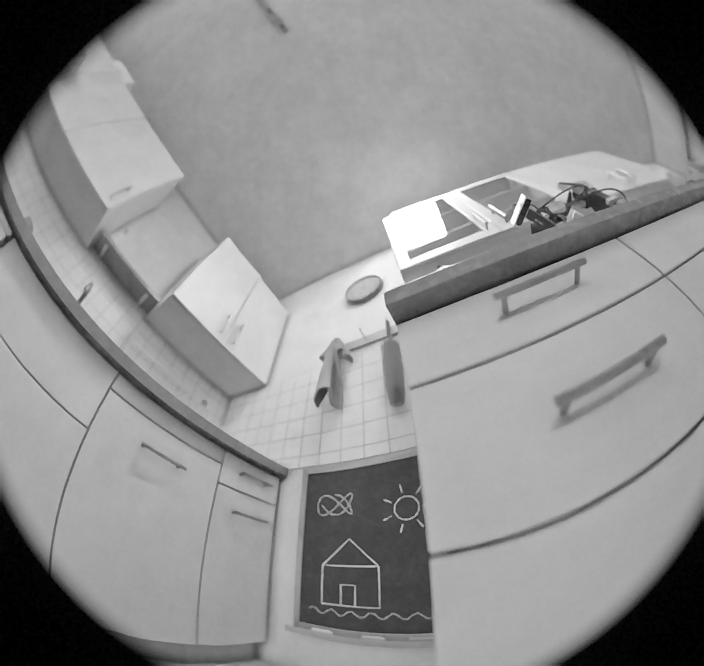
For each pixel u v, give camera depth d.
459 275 0.363
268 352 1.597
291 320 1.929
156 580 0.298
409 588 0.467
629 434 0.136
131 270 0.982
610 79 0.659
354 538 0.657
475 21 0.731
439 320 0.376
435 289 0.377
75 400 0.362
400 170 1.623
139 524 0.371
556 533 0.124
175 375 1.227
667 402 0.120
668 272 0.186
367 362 1.226
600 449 0.149
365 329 1.426
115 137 0.708
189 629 0.244
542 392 0.224
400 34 0.911
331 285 2.025
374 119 1.377
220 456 0.745
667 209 0.216
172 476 0.547
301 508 0.808
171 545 0.414
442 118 1.342
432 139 1.455
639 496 0.093
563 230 0.313
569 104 1.033
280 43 0.937
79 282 0.764
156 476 0.500
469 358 0.304
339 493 0.806
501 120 1.286
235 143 1.431
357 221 1.887
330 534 0.696
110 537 0.273
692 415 0.087
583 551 0.097
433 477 0.224
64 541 0.146
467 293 0.381
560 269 0.270
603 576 0.065
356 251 2.052
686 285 0.152
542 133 1.282
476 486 0.196
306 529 0.740
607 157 0.890
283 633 0.420
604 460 0.140
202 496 0.602
